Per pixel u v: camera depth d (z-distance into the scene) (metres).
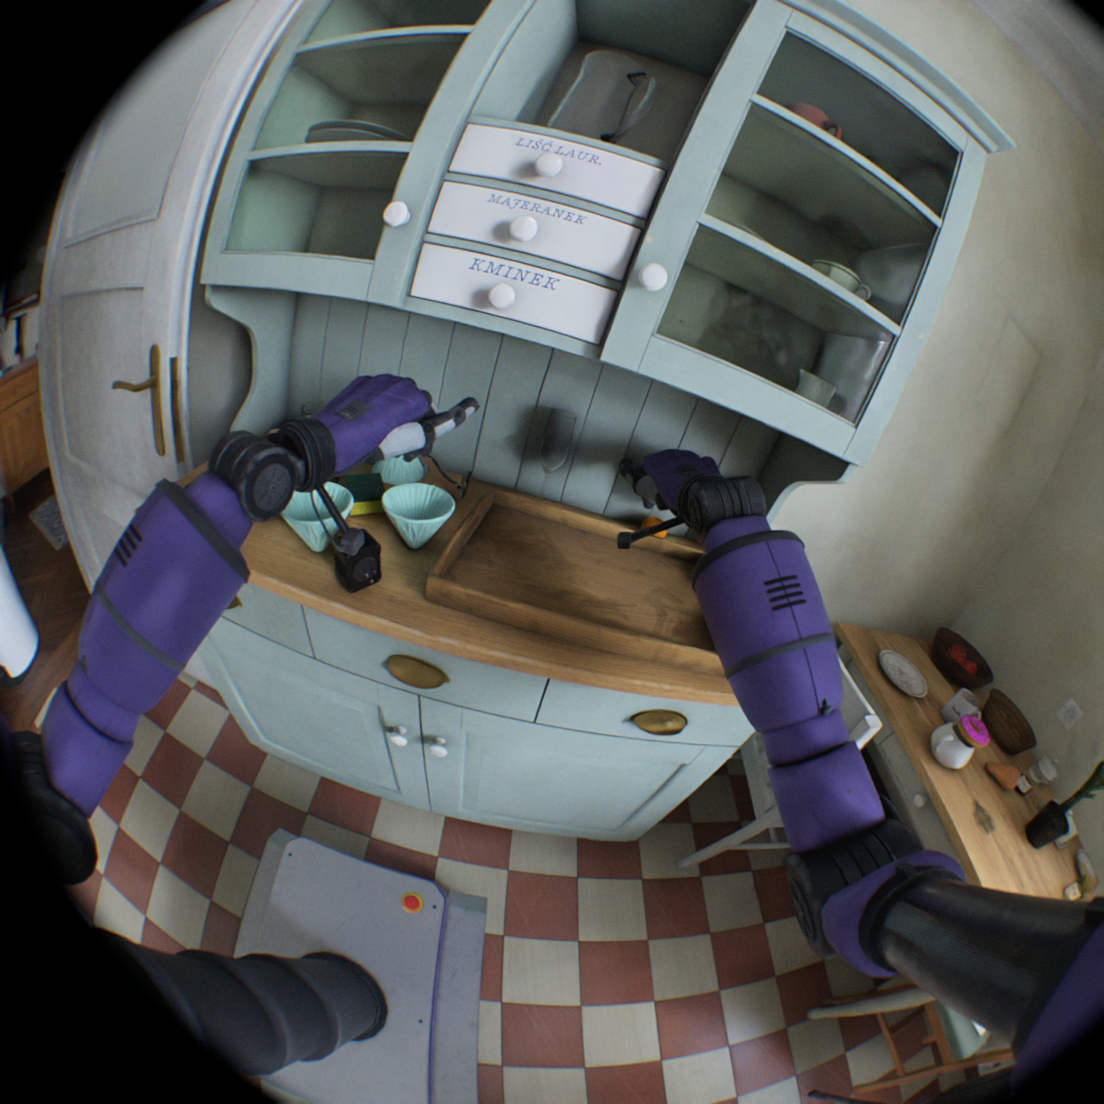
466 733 0.618
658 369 0.494
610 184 0.381
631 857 0.966
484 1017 0.408
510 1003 0.468
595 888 0.845
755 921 0.832
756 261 0.474
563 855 0.911
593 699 0.569
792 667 0.343
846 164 0.375
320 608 0.423
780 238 0.643
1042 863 0.405
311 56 0.167
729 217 0.621
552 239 0.412
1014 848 0.462
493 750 0.639
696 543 0.965
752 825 0.837
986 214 0.587
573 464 0.850
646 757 0.675
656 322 0.467
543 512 0.786
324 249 0.548
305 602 0.417
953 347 0.785
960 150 0.313
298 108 0.260
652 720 0.585
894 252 0.544
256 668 0.516
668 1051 0.411
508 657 0.482
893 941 0.118
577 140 0.348
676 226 0.403
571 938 0.689
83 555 0.446
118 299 0.227
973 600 1.272
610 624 0.594
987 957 0.054
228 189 0.244
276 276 0.351
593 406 0.791
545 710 0.577
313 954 0.272
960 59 0.317
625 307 0.451
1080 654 0.752
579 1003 0.517
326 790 0.762
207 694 0.733
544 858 0.883
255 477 0.269
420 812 0.857
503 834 0.905
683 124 0.515
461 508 0.728
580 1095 0.247
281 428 0.337
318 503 0.488
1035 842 0.455
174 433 0.411
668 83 0.462
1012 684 0.985
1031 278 0.663
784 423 0.542
